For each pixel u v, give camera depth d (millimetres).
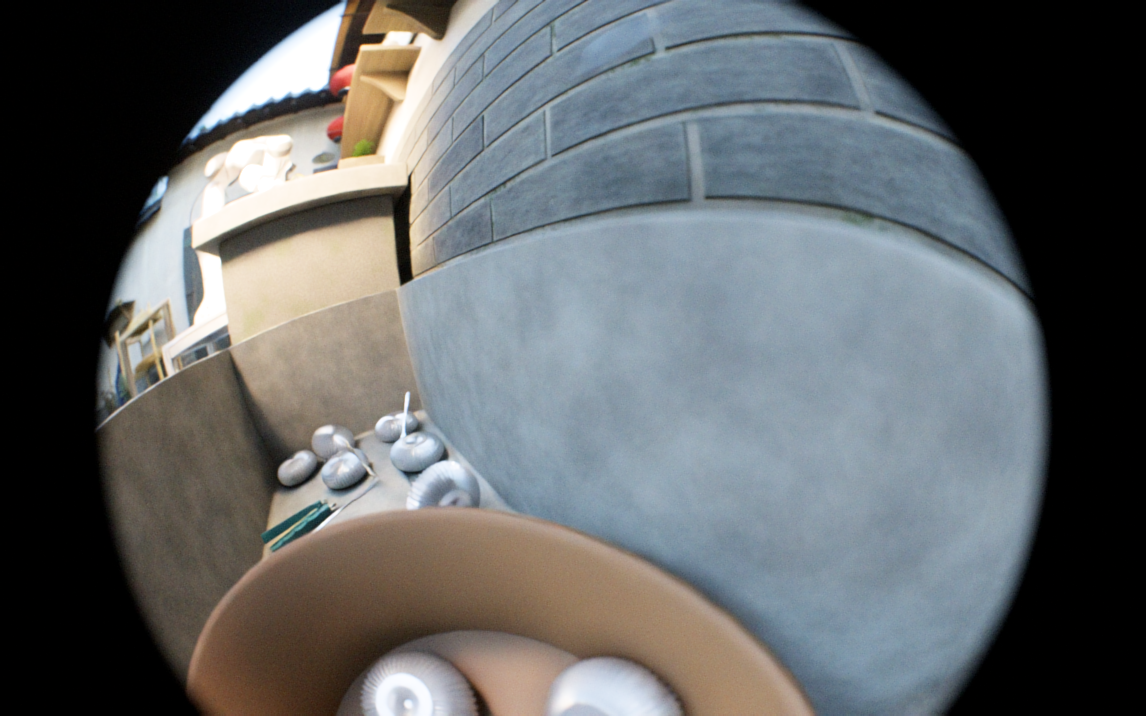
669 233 78
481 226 293
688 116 94
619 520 161
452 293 227
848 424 57
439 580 154
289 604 92
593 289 112
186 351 314
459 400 316
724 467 96
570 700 101
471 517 142
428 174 362
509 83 153
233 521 157
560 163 175
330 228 373
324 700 76
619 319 109
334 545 122
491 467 313
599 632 135
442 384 355
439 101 245
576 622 144
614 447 141
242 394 267
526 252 134
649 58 76
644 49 70
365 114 389
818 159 61
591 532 193
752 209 105
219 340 1154
